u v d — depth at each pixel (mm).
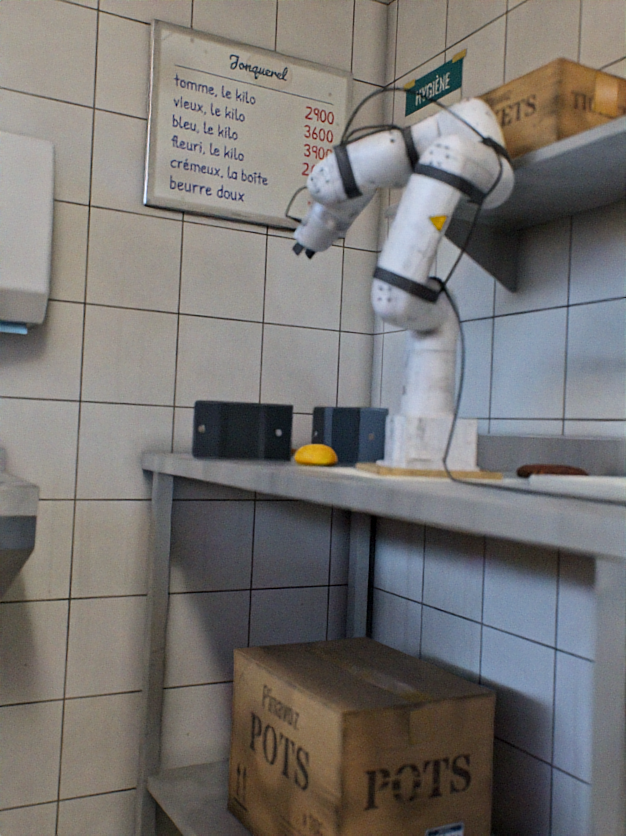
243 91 1939
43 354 1751
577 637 1487
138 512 1842
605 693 732
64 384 1770
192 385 1898
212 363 1919
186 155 1877
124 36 1829
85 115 1791
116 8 1821
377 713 1335
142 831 1786
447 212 1190
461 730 1414
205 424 1617
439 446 1253
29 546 1391
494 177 1236
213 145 1906
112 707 1816
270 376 1985
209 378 1916
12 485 1381
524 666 1597
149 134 1839
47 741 1755
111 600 1815
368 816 1328
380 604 2028
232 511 1941
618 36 1477
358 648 1693
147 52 1852
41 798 1750
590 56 1531
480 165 1200
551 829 1521
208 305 1915
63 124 1770
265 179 1964
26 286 1609
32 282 1614
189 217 1895
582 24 1552
